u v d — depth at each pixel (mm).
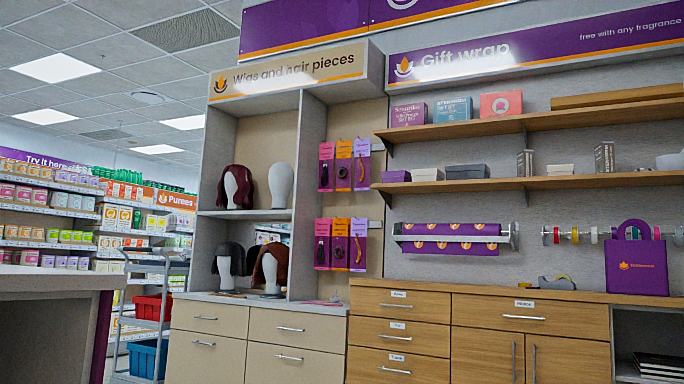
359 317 2221
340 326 2261
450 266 2460
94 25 4855
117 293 4549
